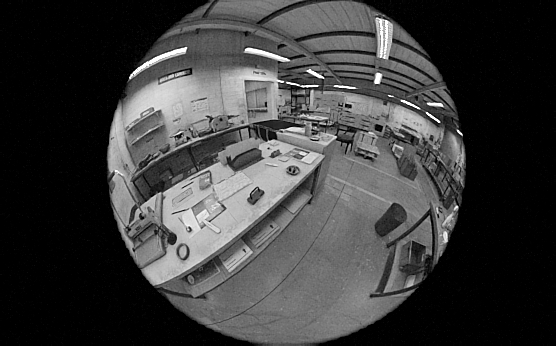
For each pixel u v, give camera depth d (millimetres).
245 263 648
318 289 549
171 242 260
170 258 183
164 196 498
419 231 603
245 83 4116
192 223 404
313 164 909
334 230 1097
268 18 881
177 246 253
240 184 681
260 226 935
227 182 694
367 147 2632
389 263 523
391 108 4763
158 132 1169
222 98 2127
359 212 1262
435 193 962
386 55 734
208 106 1958
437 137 2137
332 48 2303
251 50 1524
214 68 1570
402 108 4108
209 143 2350
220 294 405
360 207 1332
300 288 579
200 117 1915
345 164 2358
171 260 178
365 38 1029
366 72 3587
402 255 405
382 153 2970
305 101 8571
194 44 751
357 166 2278
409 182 1605
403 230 795
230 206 539
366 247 824
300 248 950
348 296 396
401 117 4470
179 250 250
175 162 1730
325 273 687
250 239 814
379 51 732
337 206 1399
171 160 1628
